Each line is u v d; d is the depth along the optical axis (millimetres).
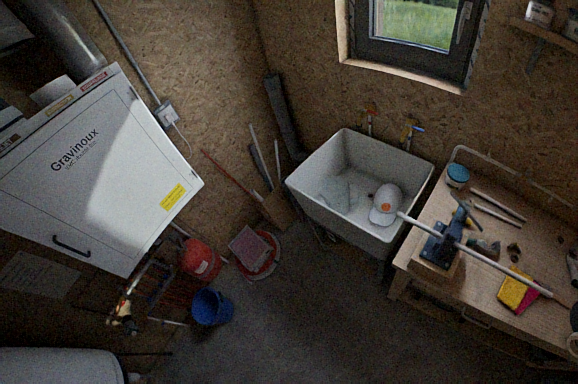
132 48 387
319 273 1544
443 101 774
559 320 564
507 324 585
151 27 408
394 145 1118
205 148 1003
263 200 1352
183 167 631
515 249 732
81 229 289
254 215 1665
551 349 602
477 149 852
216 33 694
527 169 728
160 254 898
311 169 1073
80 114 215
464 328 1151
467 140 849
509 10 394
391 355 1236
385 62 876
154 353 845
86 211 298
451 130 858
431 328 1341
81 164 256
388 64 860
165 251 931
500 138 748
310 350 1225
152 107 594
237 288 1417
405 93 838
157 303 856
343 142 1226
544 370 1085
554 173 694
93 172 297
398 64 865
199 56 691
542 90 517
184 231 1030
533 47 437
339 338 1288
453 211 794
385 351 1251
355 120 1125
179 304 1076
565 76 435
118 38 315
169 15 442
